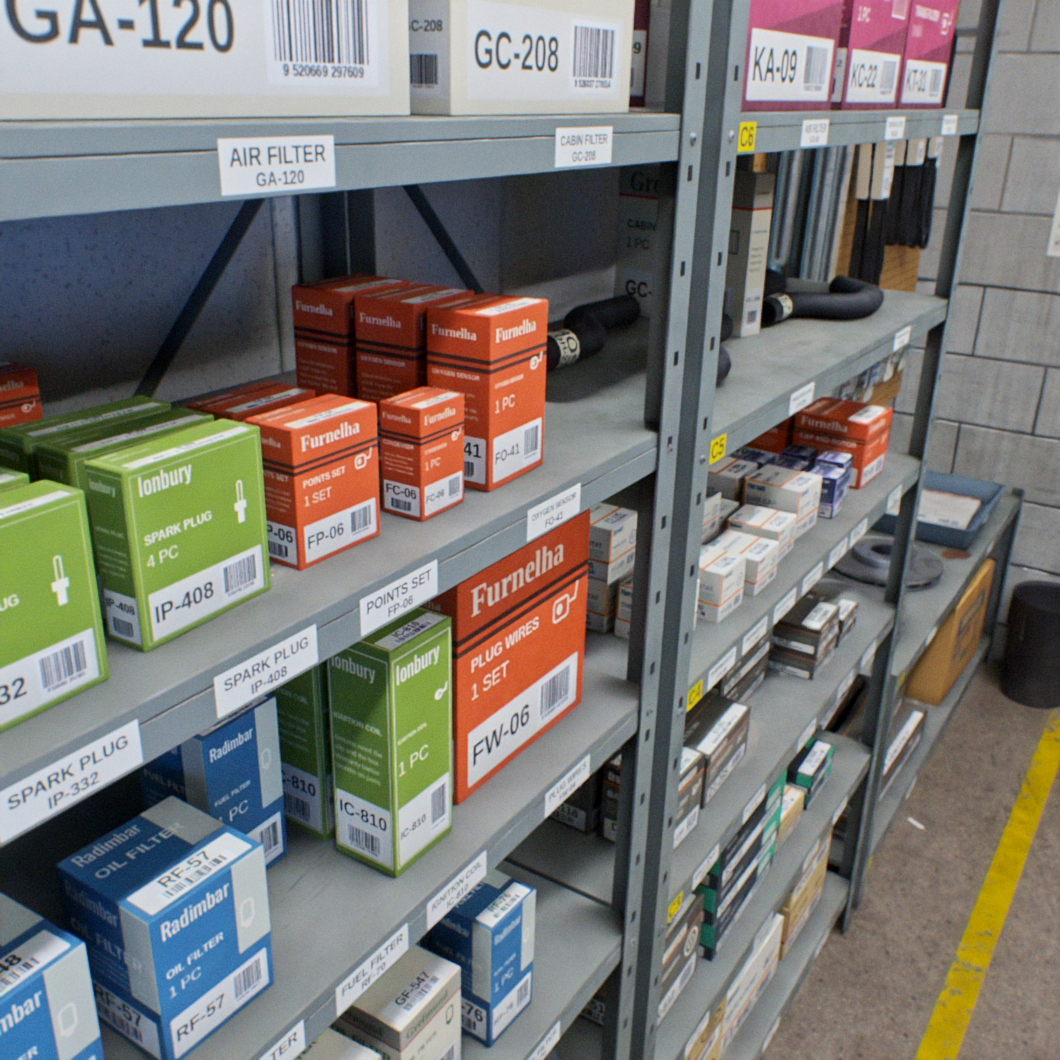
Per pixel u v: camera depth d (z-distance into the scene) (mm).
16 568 486
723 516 1513
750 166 2011
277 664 601
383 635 766
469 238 1360
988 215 3069
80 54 460
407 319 796
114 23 470
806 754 2000
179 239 994
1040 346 3101
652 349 969
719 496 1438
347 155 559
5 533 477
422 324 803
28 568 491
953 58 2773
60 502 498
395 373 817
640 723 1067
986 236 3088
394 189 1222
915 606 2497
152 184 465
